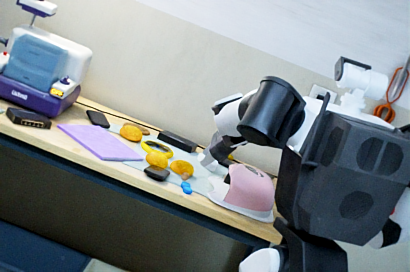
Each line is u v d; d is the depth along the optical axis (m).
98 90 3.654
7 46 3.416
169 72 3.604
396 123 3.537
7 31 3.650
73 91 3.434
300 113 2.560
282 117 2.517
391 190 2.504
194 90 3.607
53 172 3.746
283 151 2.641
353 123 2.452
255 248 3.122
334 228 2.527
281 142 2.523
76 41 3.624
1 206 3.803
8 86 3.281
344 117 2.487
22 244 3.651
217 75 3.584
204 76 3.591
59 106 3.284
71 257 3.639
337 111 2.553
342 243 3.659
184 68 3.594
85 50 3.445
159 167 3.200
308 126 2.533
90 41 3.617
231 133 2.708
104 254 3.791
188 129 3.641
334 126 2.488
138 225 3.748
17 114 3.156
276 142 2.509
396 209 2.769
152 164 3.225
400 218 2.771
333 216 2.508
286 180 2.613
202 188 3.210
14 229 3.645
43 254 3.649
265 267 2.651
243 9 3.521
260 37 3.534
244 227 3.080
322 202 2.479
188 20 3.555
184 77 3.601
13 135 3.113
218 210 3.084
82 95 3.666
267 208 3.144
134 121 3.599
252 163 3.638
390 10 3.455
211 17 3.542
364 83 2.602
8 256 3.666
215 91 3.597
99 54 3.624
